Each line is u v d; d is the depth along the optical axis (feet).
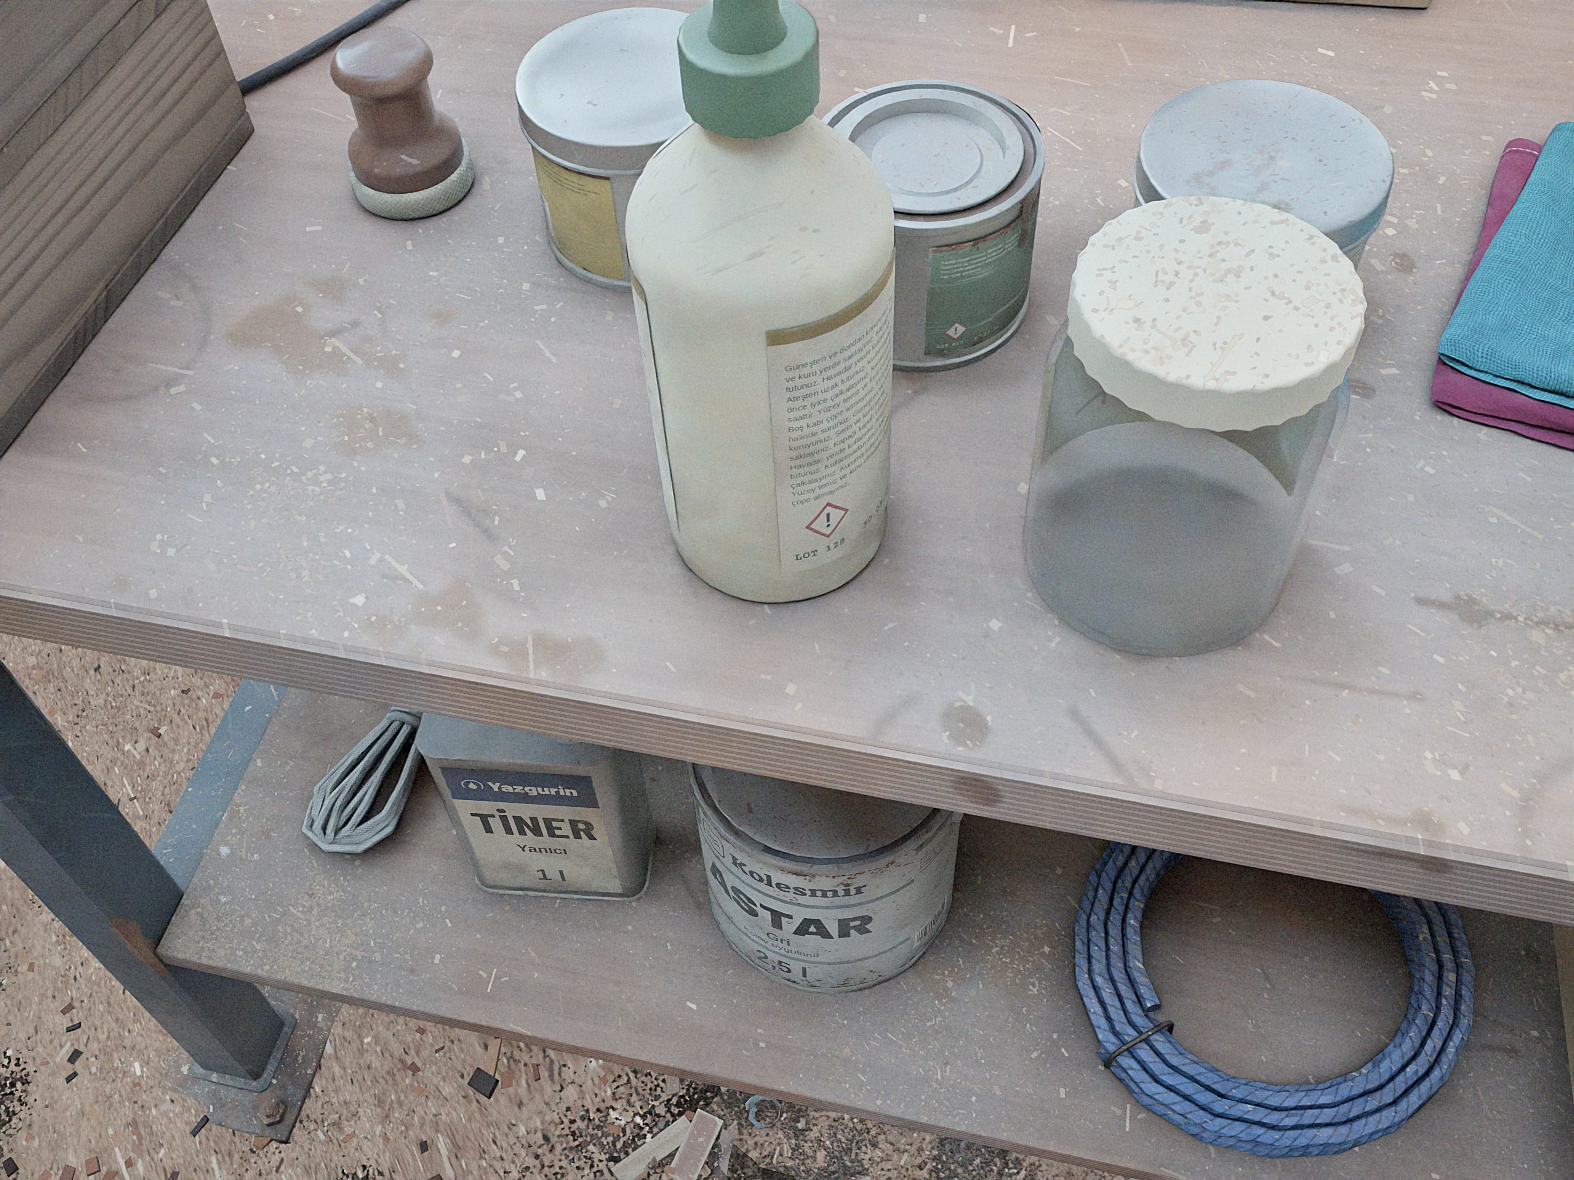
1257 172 1.578
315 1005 3.903
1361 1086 2.845
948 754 1.427
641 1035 3.049
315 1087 3.793
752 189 1.187
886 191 1.267
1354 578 1.527
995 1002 3.062
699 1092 3.768
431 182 1.874
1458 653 1.471
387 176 1.855
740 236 1.195
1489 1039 2.981
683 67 1.144
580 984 3.117
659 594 1.548
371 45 1.800
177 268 1.868
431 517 1.619
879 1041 3.024
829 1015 3.059
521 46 2.113
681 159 1.216
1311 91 1.651
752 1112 3.728
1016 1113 2.931
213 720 4.408
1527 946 3.089
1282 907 3.158
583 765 2.775
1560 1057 2.955
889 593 1.538
